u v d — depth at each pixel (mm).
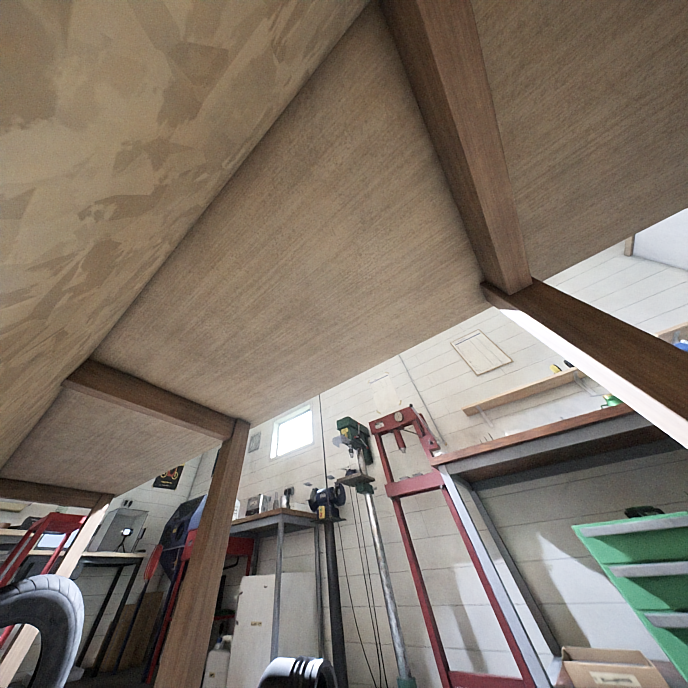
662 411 244
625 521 825
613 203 390
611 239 433
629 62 282
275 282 463
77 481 1181
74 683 1886
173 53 86
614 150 341
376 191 363
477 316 2293
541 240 428
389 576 1426
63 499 1205
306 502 2291
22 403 342
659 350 264
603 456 1235
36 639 2172
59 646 630
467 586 1308
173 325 525
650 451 1150
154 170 141
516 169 351
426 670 1228
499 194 310
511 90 293
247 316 517
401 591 1471
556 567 1159
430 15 209
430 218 394
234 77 135
